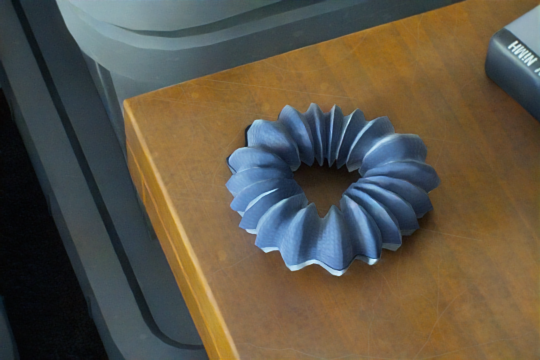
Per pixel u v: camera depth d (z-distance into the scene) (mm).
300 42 803
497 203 638
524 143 656
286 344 598
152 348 1065
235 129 658
